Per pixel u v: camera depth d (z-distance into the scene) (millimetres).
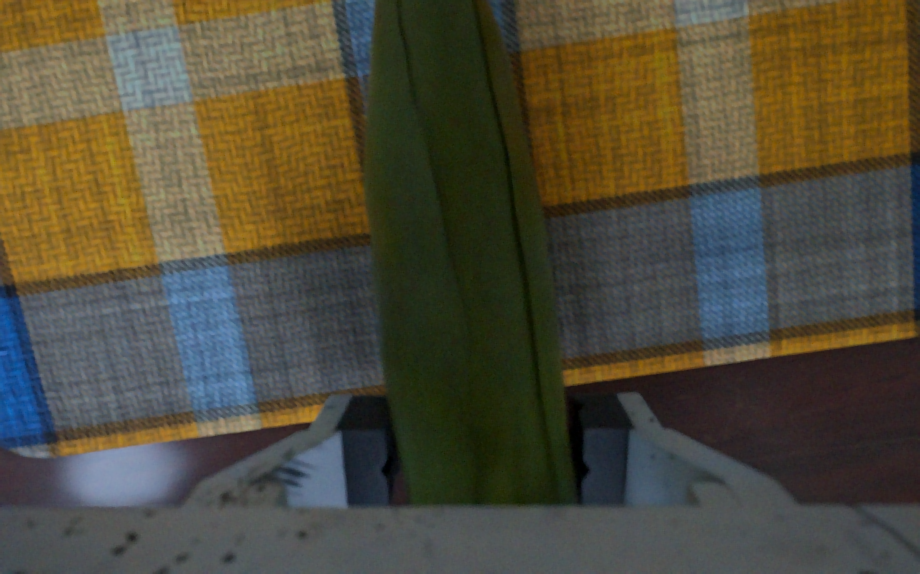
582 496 97
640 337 119
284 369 120
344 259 116
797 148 113
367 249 116
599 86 111
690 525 57
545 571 51
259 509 61
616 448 94
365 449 95
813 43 110
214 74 111
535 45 110
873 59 111
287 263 117
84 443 122
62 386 120
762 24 110
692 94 112
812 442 125
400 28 86
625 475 95
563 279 117
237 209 115
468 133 83
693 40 110
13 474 125
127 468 125
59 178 114
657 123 112
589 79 111
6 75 111
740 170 114
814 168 114
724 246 116
